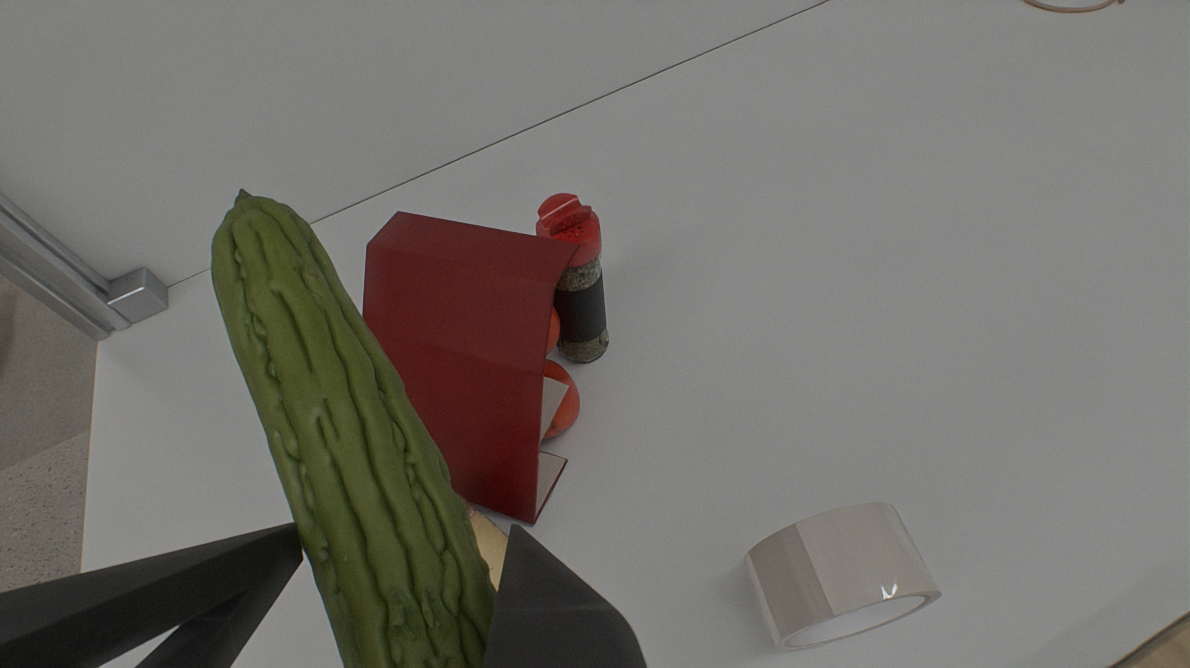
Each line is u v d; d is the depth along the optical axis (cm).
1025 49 66.9
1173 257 48.4
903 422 44.1
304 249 16.6
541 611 8.7
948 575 37.8
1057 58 65.1
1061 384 43.8
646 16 69.8
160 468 52.6
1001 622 35.9
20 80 49.1
